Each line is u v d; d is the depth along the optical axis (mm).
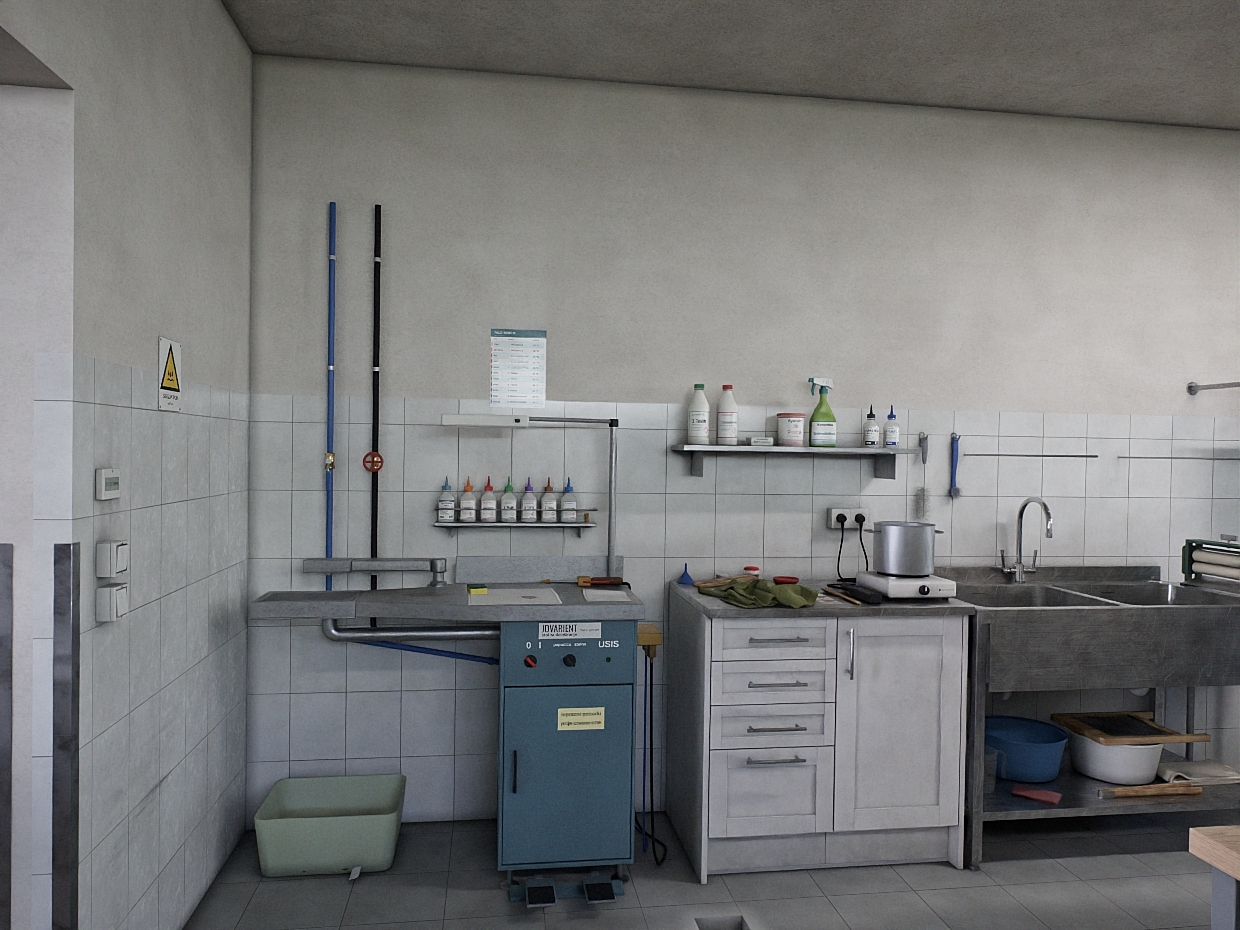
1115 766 3217
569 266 3313
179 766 2481
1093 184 3623
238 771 3072
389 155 3209
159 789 2331
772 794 2869
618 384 3349
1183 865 3017
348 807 3178
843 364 3479
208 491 2704
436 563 3092
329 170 3179
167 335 2345
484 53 3102
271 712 3185
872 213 3485
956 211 3537
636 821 3173
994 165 3557
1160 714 3647
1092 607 2977
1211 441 3725
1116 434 3660
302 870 2841
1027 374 3596
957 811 2957
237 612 3034
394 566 3056
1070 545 3638
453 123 3240
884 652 2917
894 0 2697
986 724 3503
